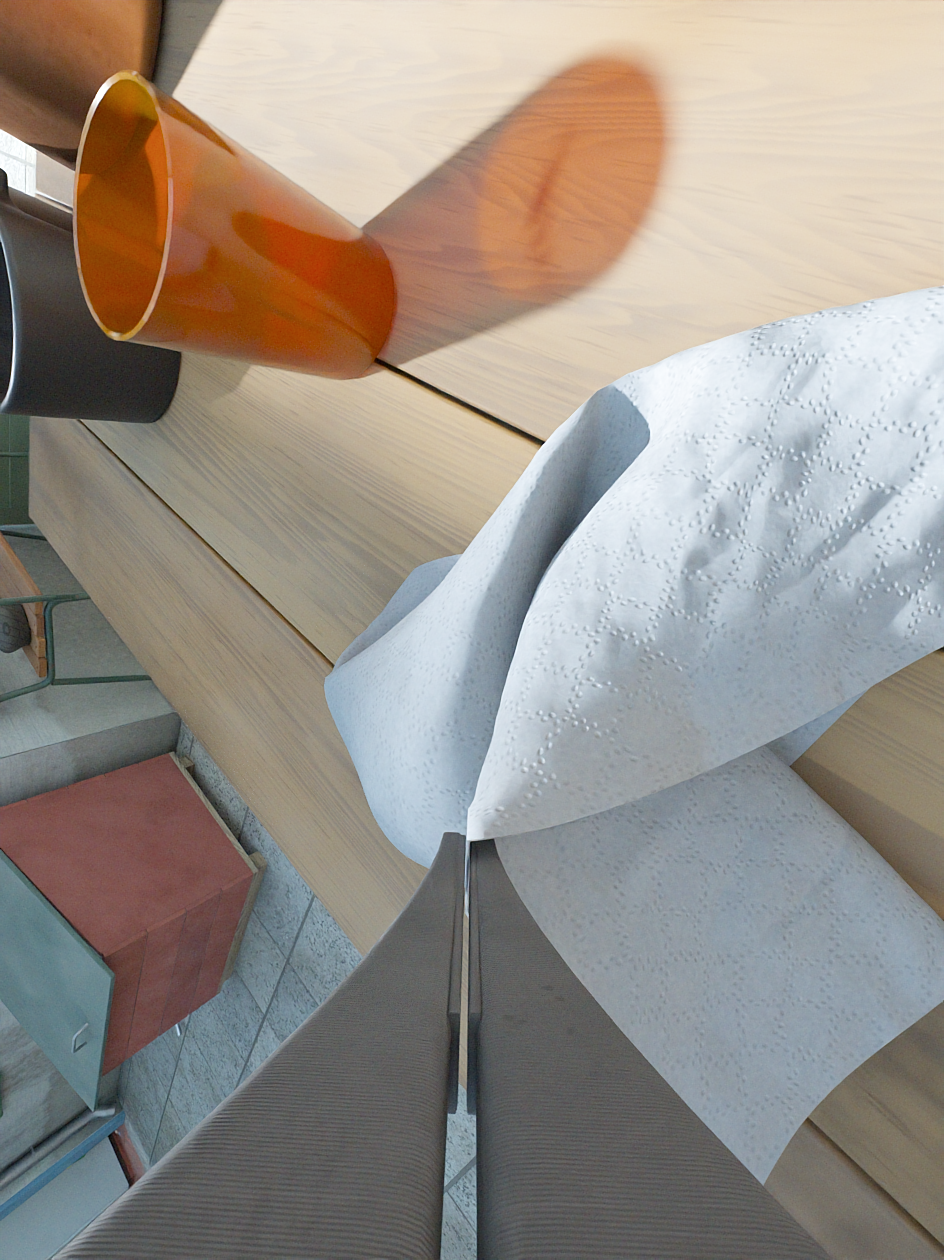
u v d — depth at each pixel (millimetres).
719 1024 125
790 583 124
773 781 140
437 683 142
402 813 144
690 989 125
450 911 78
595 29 160
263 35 246
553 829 127
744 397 129
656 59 152
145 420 351
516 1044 51
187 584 367
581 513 177
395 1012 55
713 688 118
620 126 160
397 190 213
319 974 1738
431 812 138
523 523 148
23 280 259
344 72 221
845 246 133
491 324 196
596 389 176
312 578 282
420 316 215
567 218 174
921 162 122
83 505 461
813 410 125
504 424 212
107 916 1500
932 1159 150
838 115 130
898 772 142
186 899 1618
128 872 1621
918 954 129
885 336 120
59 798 1733
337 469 258
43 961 1571
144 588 410
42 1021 1729
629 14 154
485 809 106
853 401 123
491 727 141
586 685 119
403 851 155
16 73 276
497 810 104
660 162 155
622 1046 51
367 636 224
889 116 124
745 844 134
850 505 125
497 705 143
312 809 314
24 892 1493
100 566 457
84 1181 3584
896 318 120
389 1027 53
